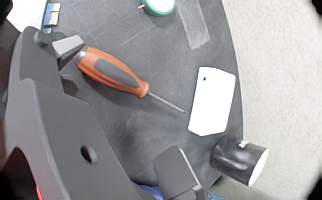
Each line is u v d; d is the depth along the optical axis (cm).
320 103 17.9
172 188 8.5
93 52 11.8
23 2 7.5
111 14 13.9
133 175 19.1
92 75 12.2
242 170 22.9
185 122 22.8
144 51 16.9
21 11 7.7
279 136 30.0
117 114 16.5
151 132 19.5
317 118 19.4
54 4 10.1
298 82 21.1
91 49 11.9
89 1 12.2
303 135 23.7
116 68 12.8
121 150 17.5
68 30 11.9
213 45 23.5
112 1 13.6
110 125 16.2
